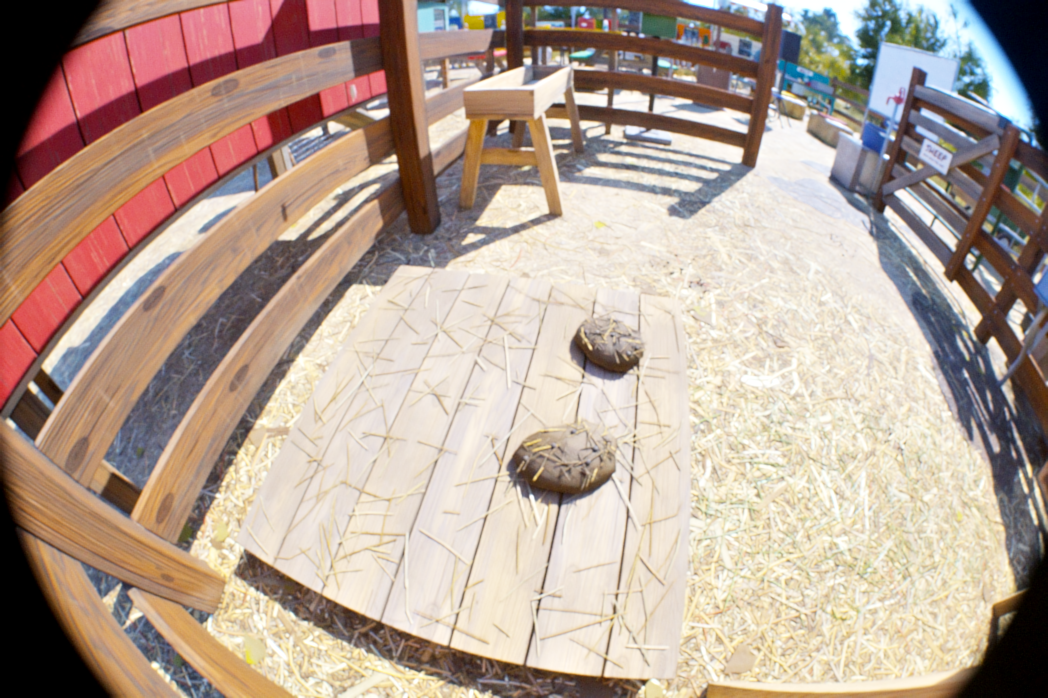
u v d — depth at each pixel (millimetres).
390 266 1278
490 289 1028
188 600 390
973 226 943
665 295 1153
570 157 2051
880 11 9670
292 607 512
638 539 569
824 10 32707
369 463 663
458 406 782
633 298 1002
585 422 700
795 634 457
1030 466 484
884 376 893
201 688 314
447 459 682
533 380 814
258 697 249
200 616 435
